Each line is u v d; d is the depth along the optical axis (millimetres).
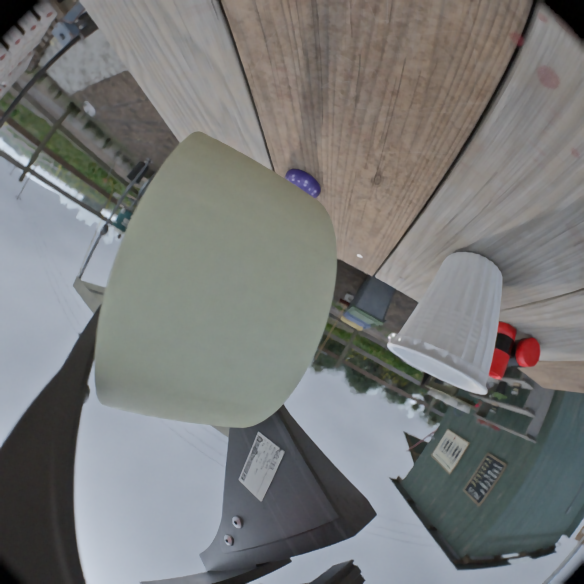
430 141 105
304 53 86
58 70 682
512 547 732
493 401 1675
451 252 191
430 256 221
